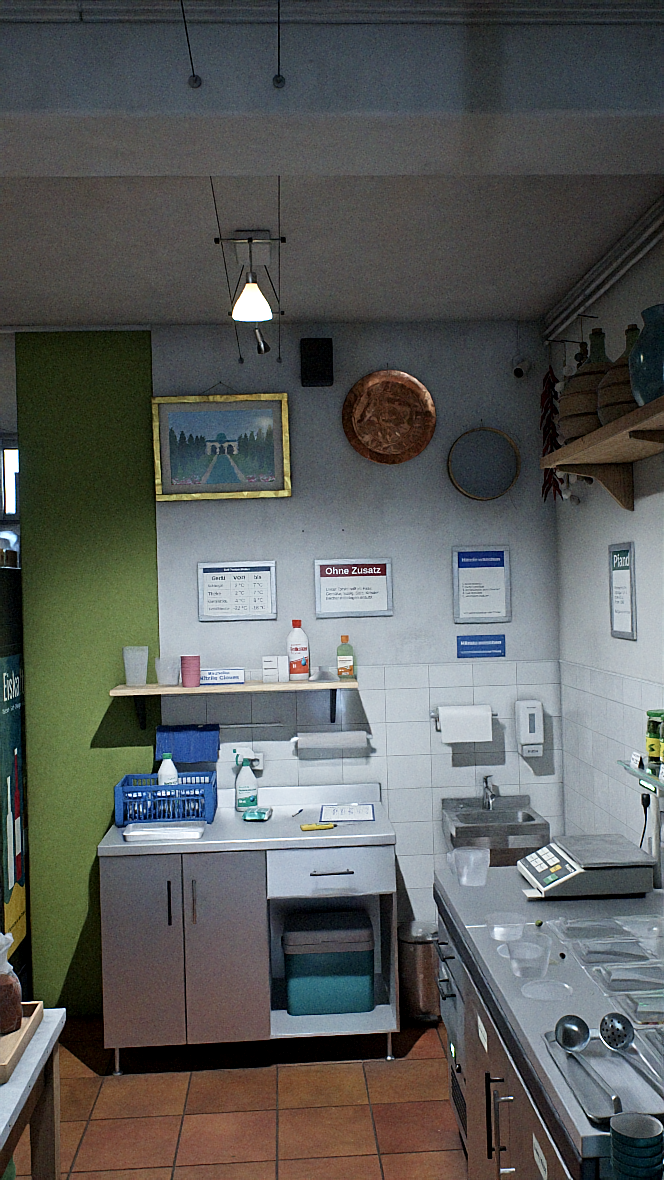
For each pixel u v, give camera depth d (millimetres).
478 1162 2784
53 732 4585
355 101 2122
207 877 3993
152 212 3256
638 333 3589
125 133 2179
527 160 2374
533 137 2253
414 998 4414
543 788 4708
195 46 2104
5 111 2083
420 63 2130
